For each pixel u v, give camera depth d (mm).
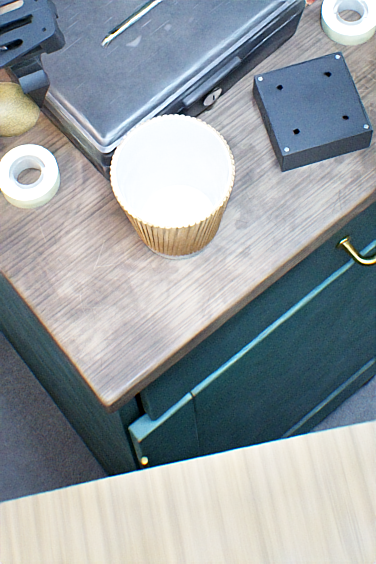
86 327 1110
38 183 1162
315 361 1607
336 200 1155
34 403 2015
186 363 1198
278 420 1719
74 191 1171
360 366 1845
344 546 1030
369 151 1176
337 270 1343
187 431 1377
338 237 1242
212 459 1065
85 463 1968
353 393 1998
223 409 1452
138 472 1064
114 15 1161
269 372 1477
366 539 1032
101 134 1106
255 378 1450
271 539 1035
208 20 1153
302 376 1619
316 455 1063
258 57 1201
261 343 1321
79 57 1142
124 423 1272
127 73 1132
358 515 1040
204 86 1142
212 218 1046
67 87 1128
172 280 1126
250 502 1048
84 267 1136
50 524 1048
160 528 1043
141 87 1124
